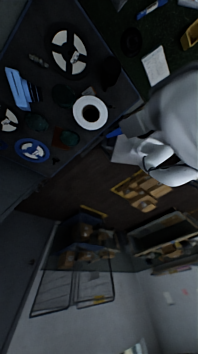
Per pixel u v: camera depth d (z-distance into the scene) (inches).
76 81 18.33
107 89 19.55
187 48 19.27
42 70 17.00
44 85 18.11
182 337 72.33
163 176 13.09
